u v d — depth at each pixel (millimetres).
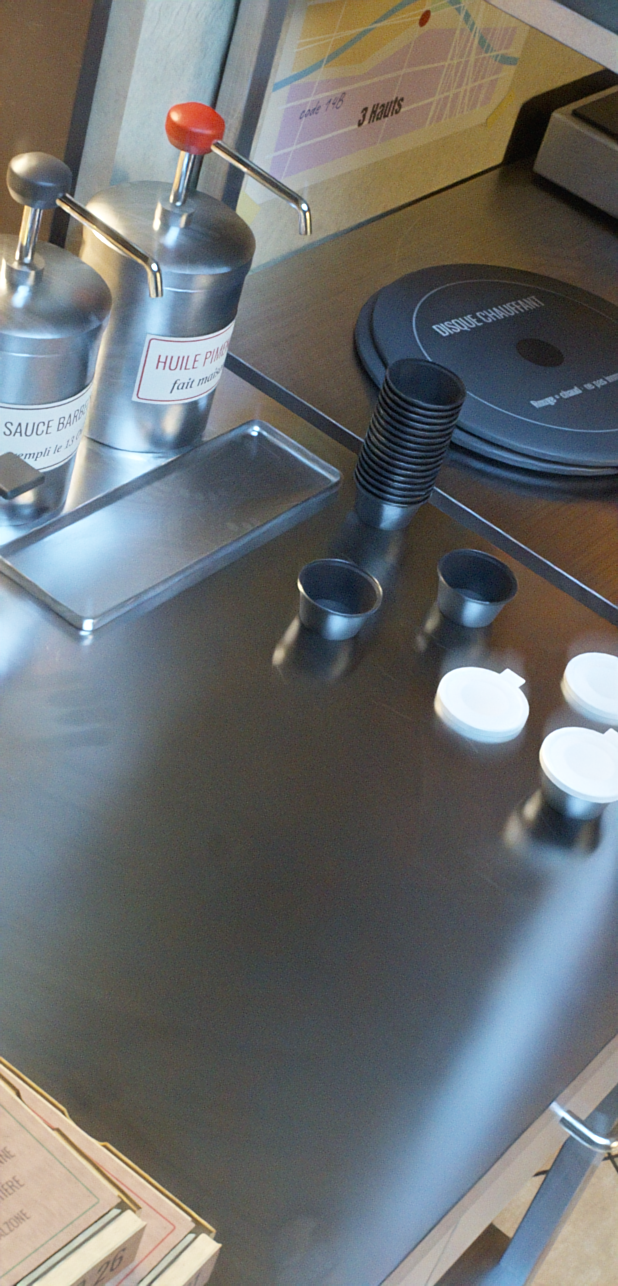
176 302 1480
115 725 1333
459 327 1781
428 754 1388
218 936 1217
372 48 1778
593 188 2067
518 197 2067
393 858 1304
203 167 1646
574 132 2055
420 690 1438
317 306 1803
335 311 1805
